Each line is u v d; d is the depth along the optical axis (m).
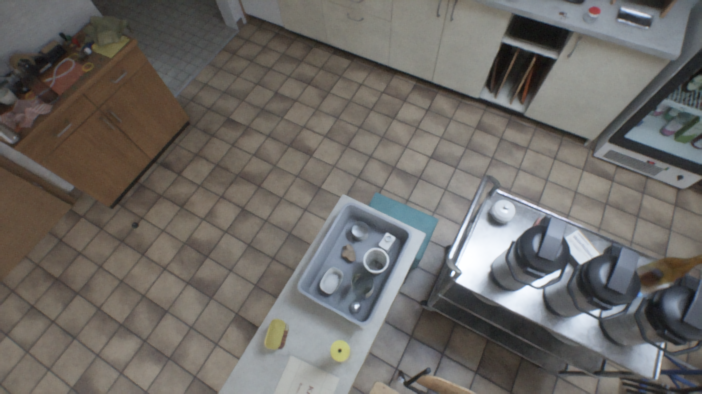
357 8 2.621
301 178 2.634
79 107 2.019
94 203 2.619
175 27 3.424
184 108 2.976
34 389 2.089
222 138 2.824
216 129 2.865
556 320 1.345
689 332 1.007
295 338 1.339
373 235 1.500
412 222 2.100
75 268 2.404
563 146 2.653
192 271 2.359
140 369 2.111
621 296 1.054
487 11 2.158
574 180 2.527
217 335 2.176
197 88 3.068
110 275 2.372
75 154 2.114
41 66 2.009
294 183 2.616
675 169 2.333
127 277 2.361
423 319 2.164
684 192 2.450
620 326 1.221
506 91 2.754
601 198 2.458
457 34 2.387
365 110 2.883
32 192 2.315
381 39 2.749
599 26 1.926
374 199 2.182
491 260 1.455
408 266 1.439
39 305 2.305
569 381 1.987
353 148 2.728
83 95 2.011
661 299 1.055
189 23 3.439
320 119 2.863
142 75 2.280
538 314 1.357
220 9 3.247
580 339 1.313
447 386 1.334
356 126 2.820
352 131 2.798
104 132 2.216
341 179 2.614
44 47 2.036
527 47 2.241
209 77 3.118
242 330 2.182
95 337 2.202
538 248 1.122
